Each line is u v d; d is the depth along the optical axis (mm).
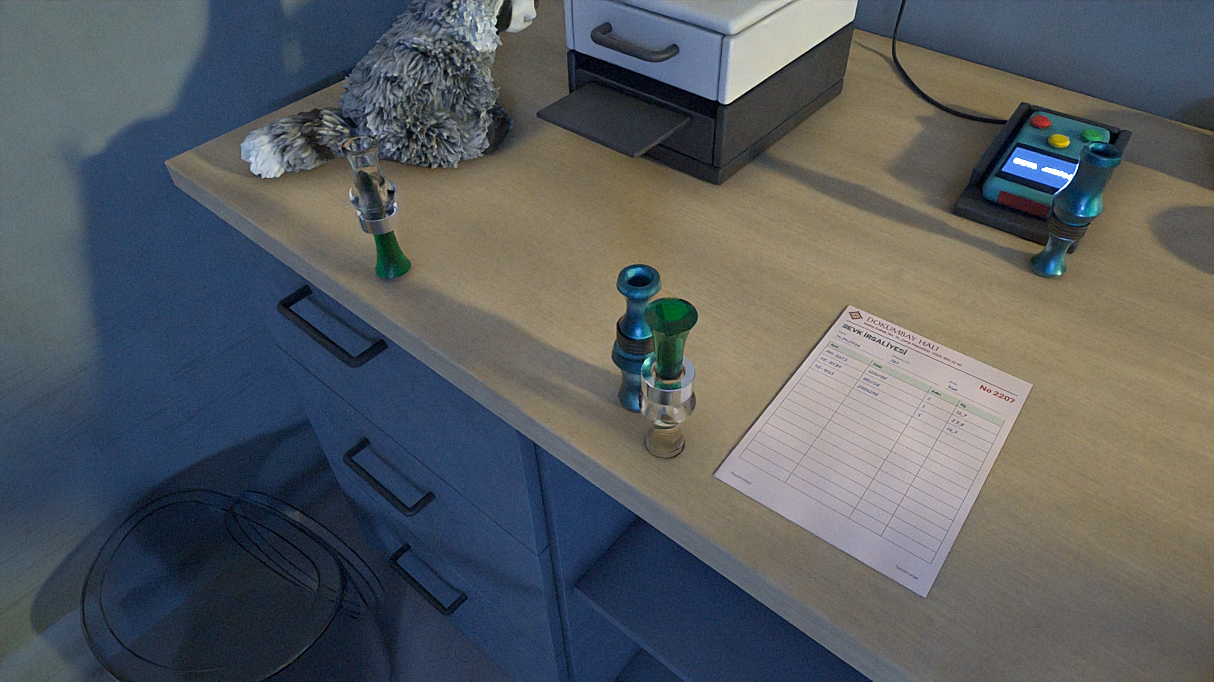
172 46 983
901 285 657
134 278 1082
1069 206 609
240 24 1036
